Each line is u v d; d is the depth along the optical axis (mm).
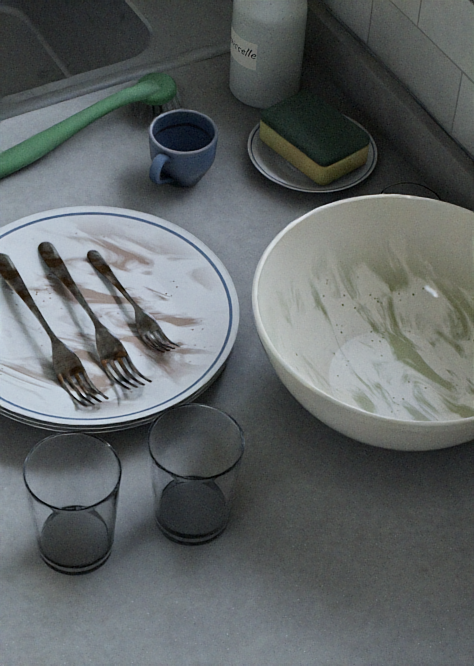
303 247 1313
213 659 1167
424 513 1245
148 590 1206
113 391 1304
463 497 1254
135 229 1413
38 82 1897
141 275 1391
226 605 1196
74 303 1371
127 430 1305
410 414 1286
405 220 1326
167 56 1615
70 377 1315
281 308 1303
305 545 1229
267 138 1496
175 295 1373
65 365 1317
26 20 1976
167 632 1182
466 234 1312
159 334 1346
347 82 1557
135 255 1402
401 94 1481
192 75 1598
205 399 1324
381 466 1276
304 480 1269
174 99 1536
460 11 1350
